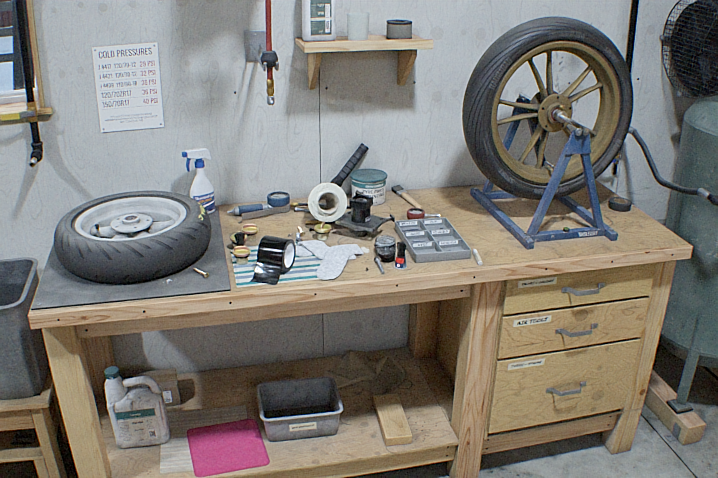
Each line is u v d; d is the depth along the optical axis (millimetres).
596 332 2298
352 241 2218
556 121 2227
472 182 2683
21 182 2294
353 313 2807
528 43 2082
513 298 2159
